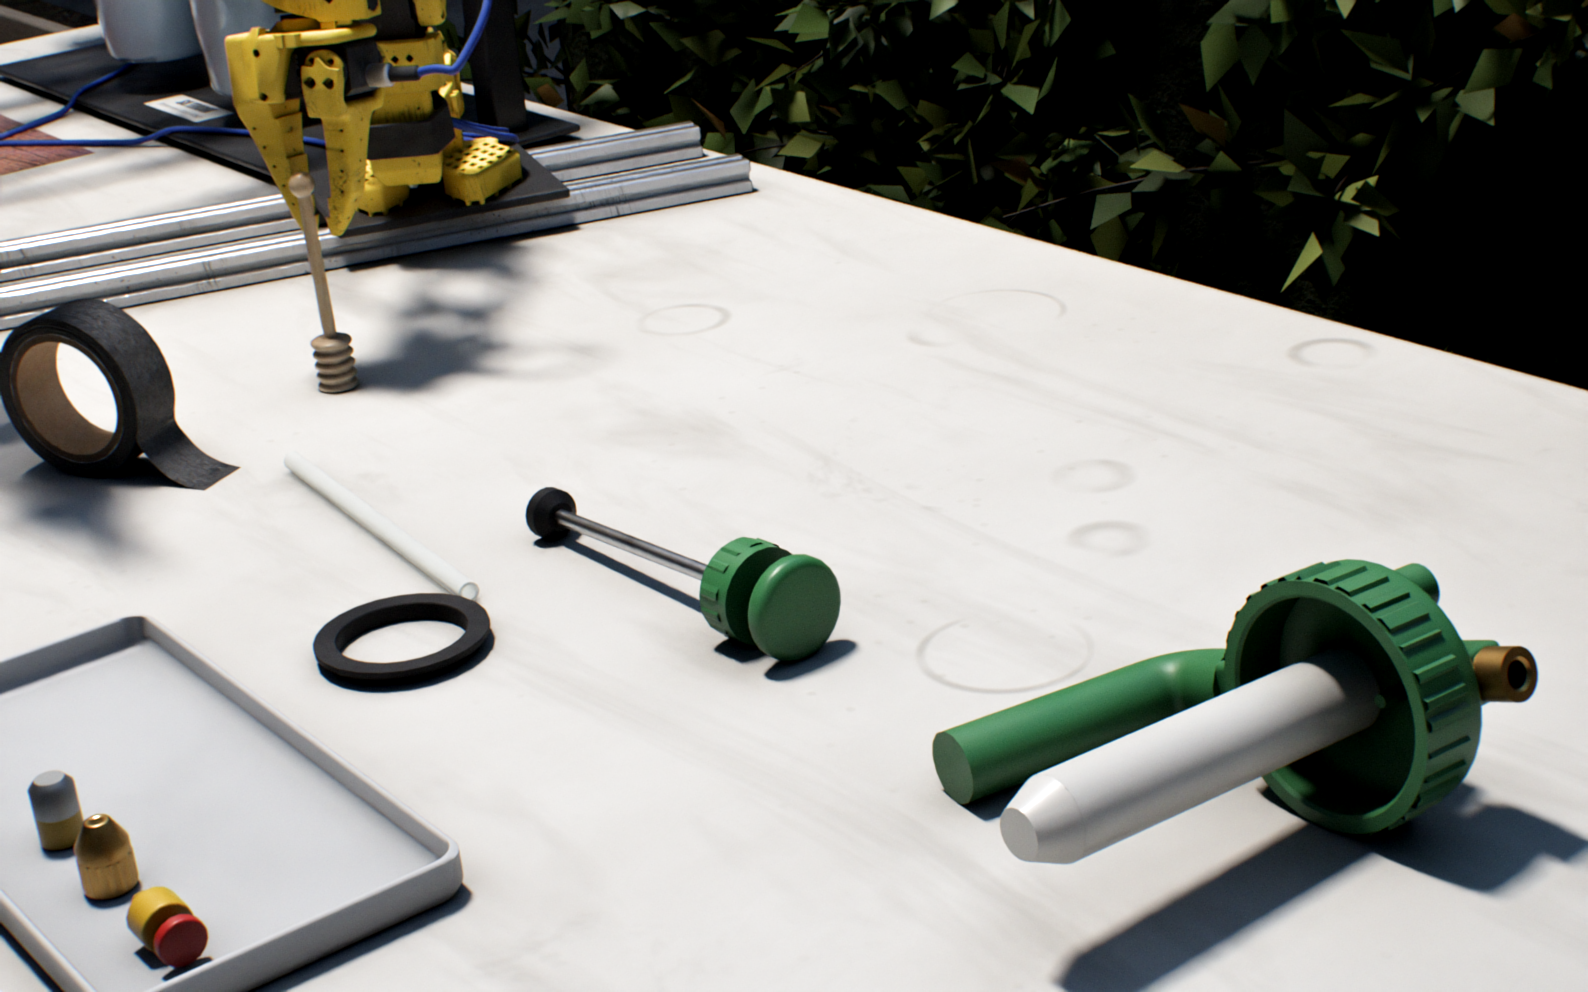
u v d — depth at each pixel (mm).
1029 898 721
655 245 1363
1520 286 1382
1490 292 1401
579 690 869
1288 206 1343
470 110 1650
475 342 1233
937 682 852
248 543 1017
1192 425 1053
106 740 856
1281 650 765
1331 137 1446
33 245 1397
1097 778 674
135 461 1116
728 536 983
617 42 2019
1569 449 996
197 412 1171
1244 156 1523
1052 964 689
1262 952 686
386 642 918
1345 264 1483
